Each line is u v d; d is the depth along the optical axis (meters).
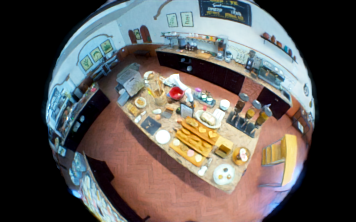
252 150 1.208
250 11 0.866
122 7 1.581
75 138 2.651
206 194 1.643
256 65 2.148
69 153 2.418
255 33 1.408
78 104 2.677
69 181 1.386
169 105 1.863
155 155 2.286
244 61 2.365
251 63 1.905
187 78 3.610
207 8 1.575
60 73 2.035
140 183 1.915
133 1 1.419
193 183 1.832
